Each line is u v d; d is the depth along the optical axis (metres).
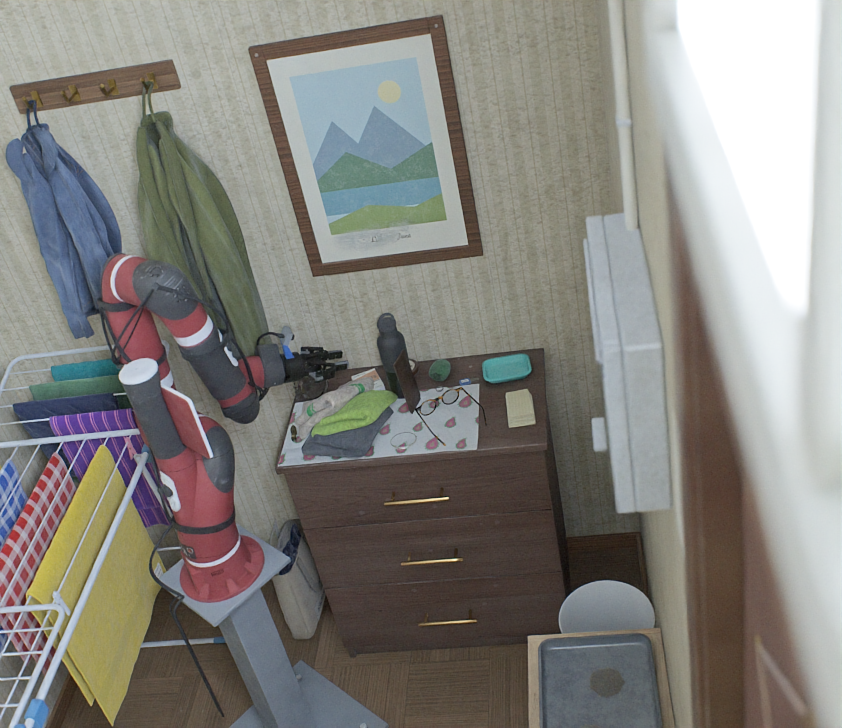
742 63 0.429
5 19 2.377
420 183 2.535
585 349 2.809
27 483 3.057
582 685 2.198
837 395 0.281
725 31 0.465
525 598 2.842
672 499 1.389
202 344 2.225
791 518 0.313
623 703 2.145
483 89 2.394
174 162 2.401
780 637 0.738
